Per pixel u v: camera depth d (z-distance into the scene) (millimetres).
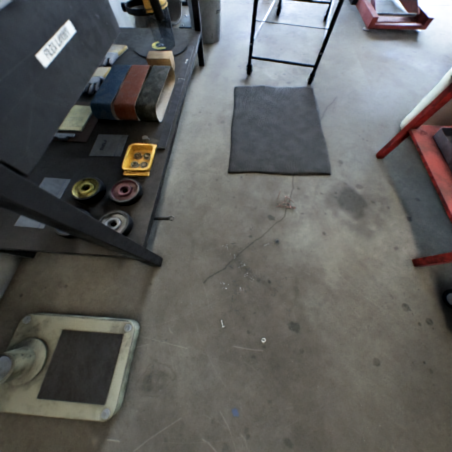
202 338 732
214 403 651
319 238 899
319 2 1722
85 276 836
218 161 1105
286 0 2047
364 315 759
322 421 629
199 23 1283
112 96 887
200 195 1007
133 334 698
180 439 614
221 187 1028
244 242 894
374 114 1262
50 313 760
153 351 716
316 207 970
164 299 792
